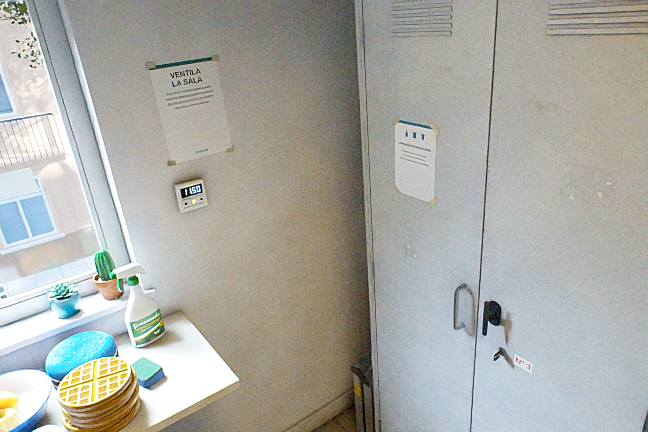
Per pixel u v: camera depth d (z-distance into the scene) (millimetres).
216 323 1755
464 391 1404
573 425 1118
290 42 1606
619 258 911
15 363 1378
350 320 2192
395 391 1717
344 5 1690
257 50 1544
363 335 2279
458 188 1186
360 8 1275
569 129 914
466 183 1161
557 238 1005
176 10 1363
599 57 833
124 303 1496
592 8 816
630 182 854
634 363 950
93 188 1462
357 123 1881
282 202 1775
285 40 1593
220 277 1708
